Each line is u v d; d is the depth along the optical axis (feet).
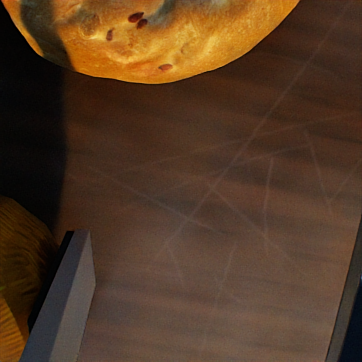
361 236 0.676
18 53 0.648
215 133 0.657
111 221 0.683
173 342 0.712
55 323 0.485
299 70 0.639
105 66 0.572
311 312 0.696
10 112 0.662
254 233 0.679
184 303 0.701
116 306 0.705
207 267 0.690
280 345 0.707
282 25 0.629
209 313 0.702
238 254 0.685
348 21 0.625
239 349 0.710
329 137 0.652
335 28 0.627
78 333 0.537
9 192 0.682
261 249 0.682
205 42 0.555
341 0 0.621
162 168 0.668
